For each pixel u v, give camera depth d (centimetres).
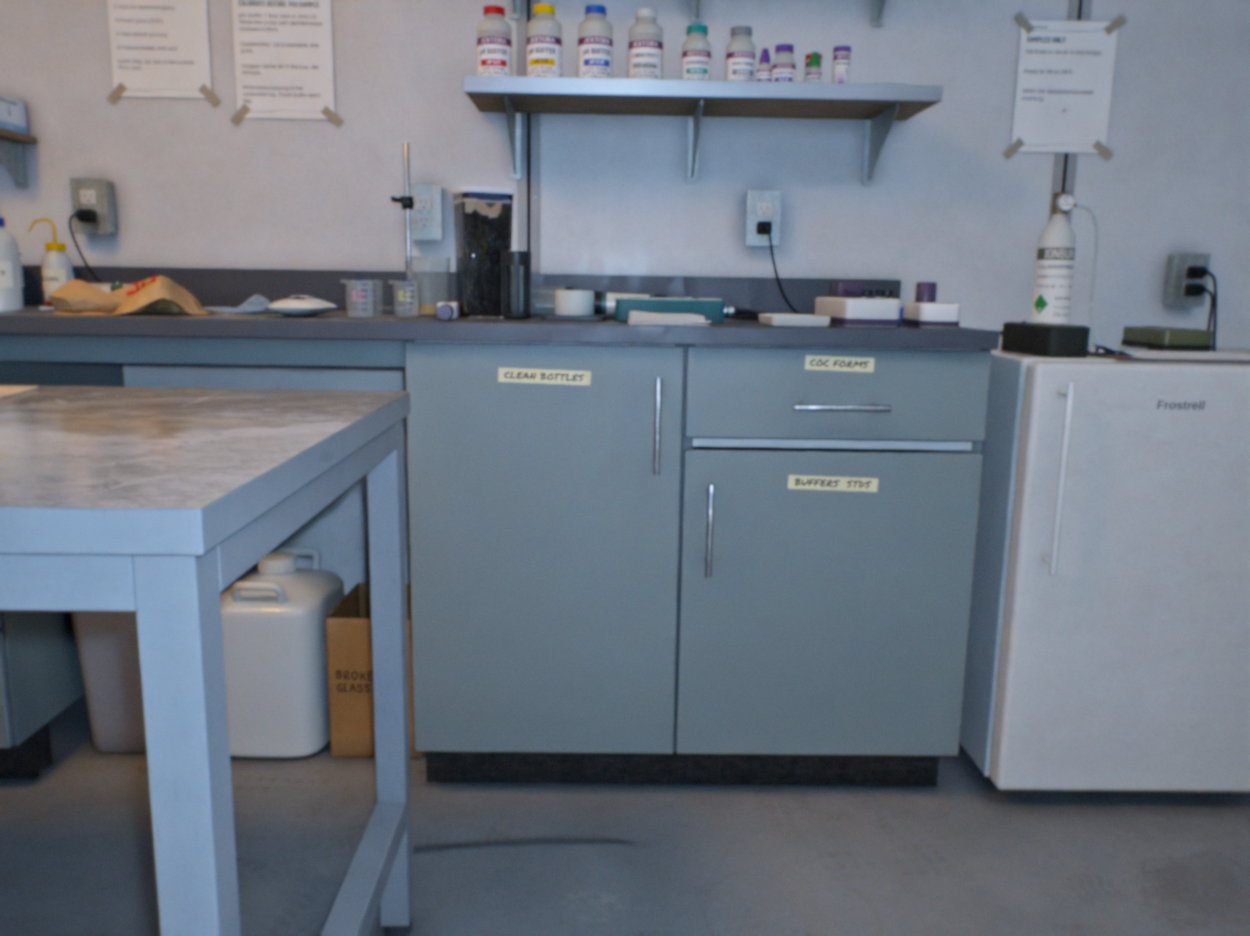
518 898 157.8
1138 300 230.8
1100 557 177.9
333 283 225.4
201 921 71.7
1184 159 225.2
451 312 171.9
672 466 175.2
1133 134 224.0
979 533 196.8
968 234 227.5
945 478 176.3
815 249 227.6
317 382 224.3
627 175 224.0
